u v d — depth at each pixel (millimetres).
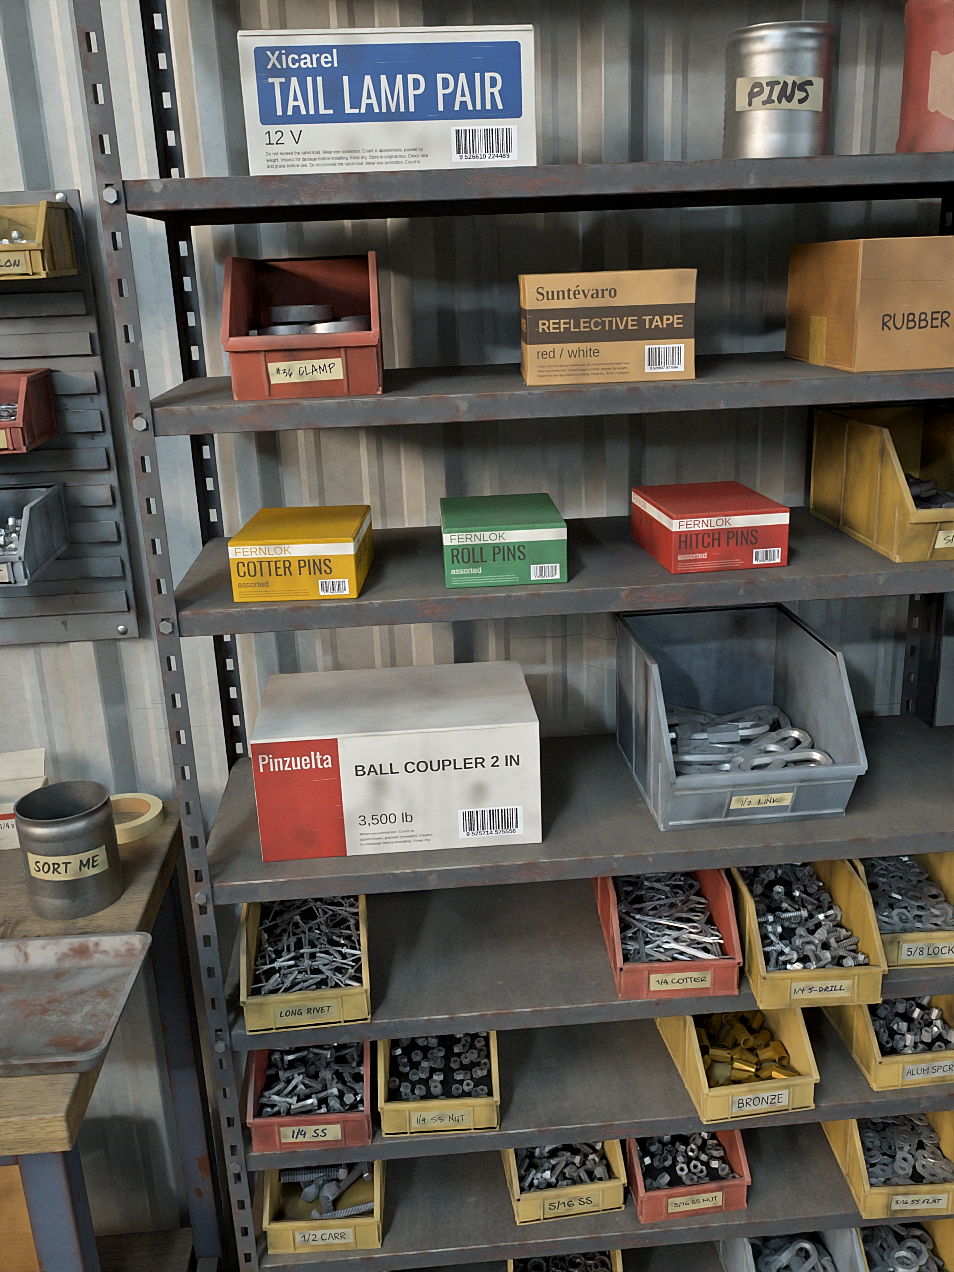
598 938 1360
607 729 1532
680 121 1332
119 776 1508
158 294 1348
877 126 1352
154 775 1534
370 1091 1320
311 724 1190
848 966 1224
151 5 1201
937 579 1120
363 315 1196
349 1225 1315
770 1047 1363
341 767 1173
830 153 1353
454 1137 1280
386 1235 1350
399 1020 1228
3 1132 934
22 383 1232
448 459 1412
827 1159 1437
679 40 1306
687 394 1046
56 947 1133
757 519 1127
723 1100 1275
